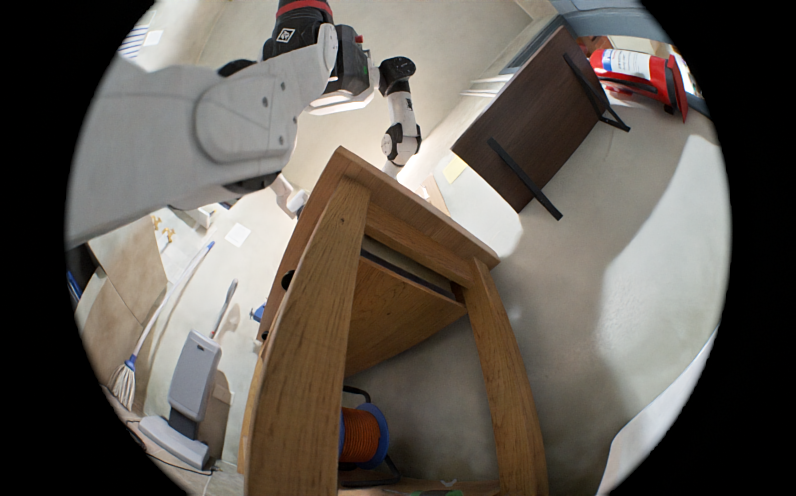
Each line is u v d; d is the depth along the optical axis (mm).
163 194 60
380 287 443
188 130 66
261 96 121
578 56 301
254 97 113
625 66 189
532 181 508
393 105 656
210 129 77
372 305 481
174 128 57
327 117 1869
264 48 268
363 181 450
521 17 1118
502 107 441
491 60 1507
